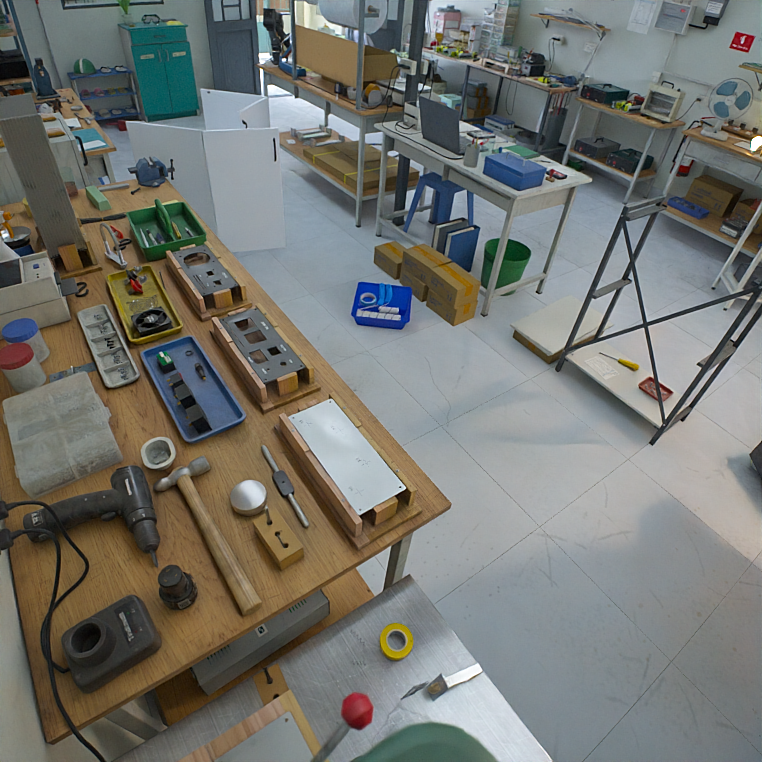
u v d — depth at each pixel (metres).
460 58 4.820
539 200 2.448
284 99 5.936
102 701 0.614
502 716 0.747
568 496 1.922
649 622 1.568
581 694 1.399
